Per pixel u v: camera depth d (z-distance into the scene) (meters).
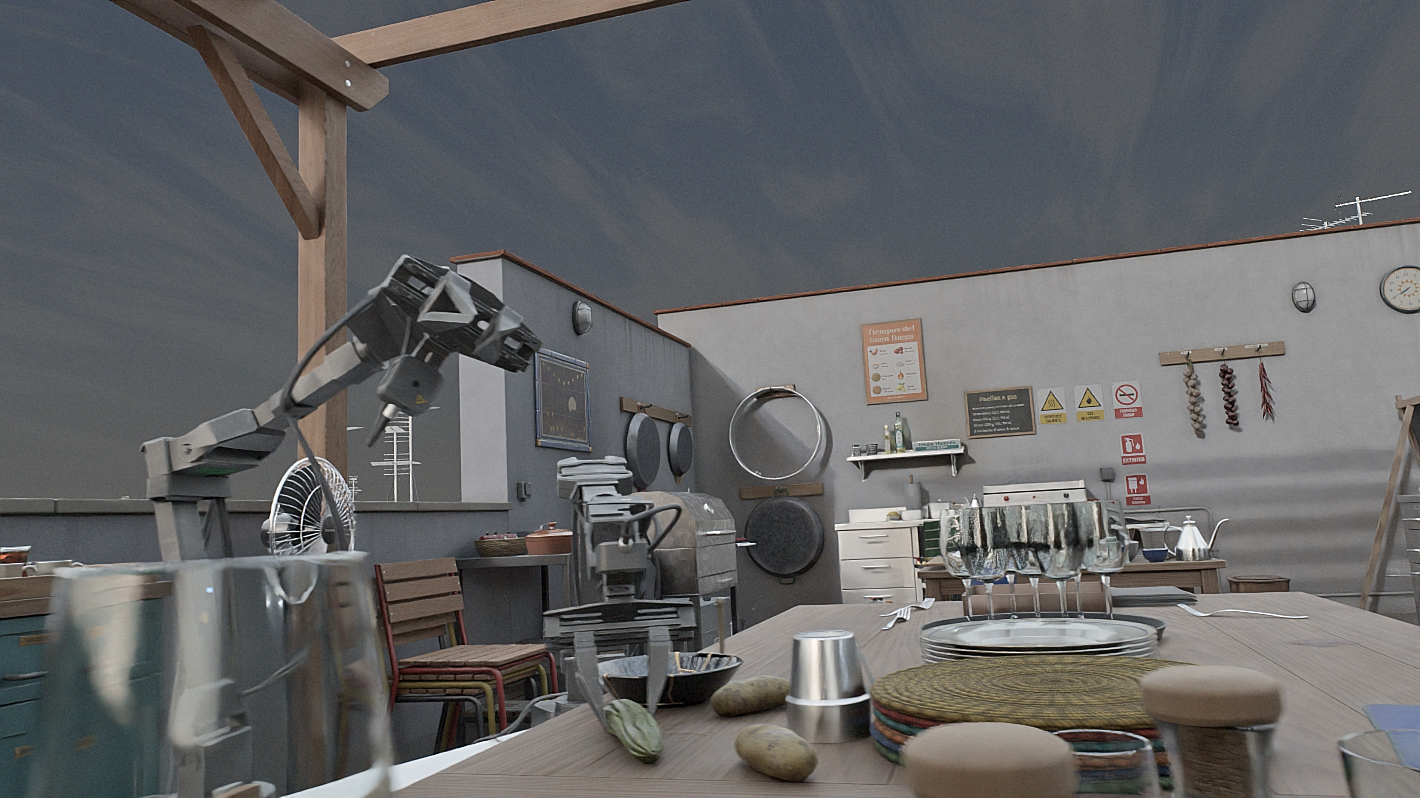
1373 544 5.725
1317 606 1.710
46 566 1.963
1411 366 6.075
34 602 1.832
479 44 3.328
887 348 7.043
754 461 7.259
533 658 3.443
